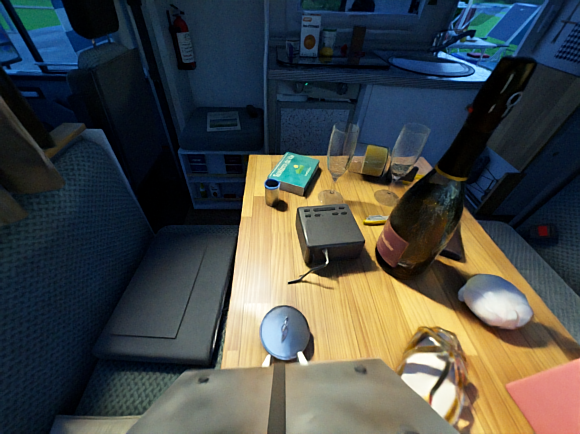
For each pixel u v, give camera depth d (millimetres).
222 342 610
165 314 602
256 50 1545
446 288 423
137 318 592
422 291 417
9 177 386
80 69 921
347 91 1184
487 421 296
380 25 1432
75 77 913
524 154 1535
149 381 547
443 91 1118
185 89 1587
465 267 455
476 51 6097
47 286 488
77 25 879
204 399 107
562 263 817
